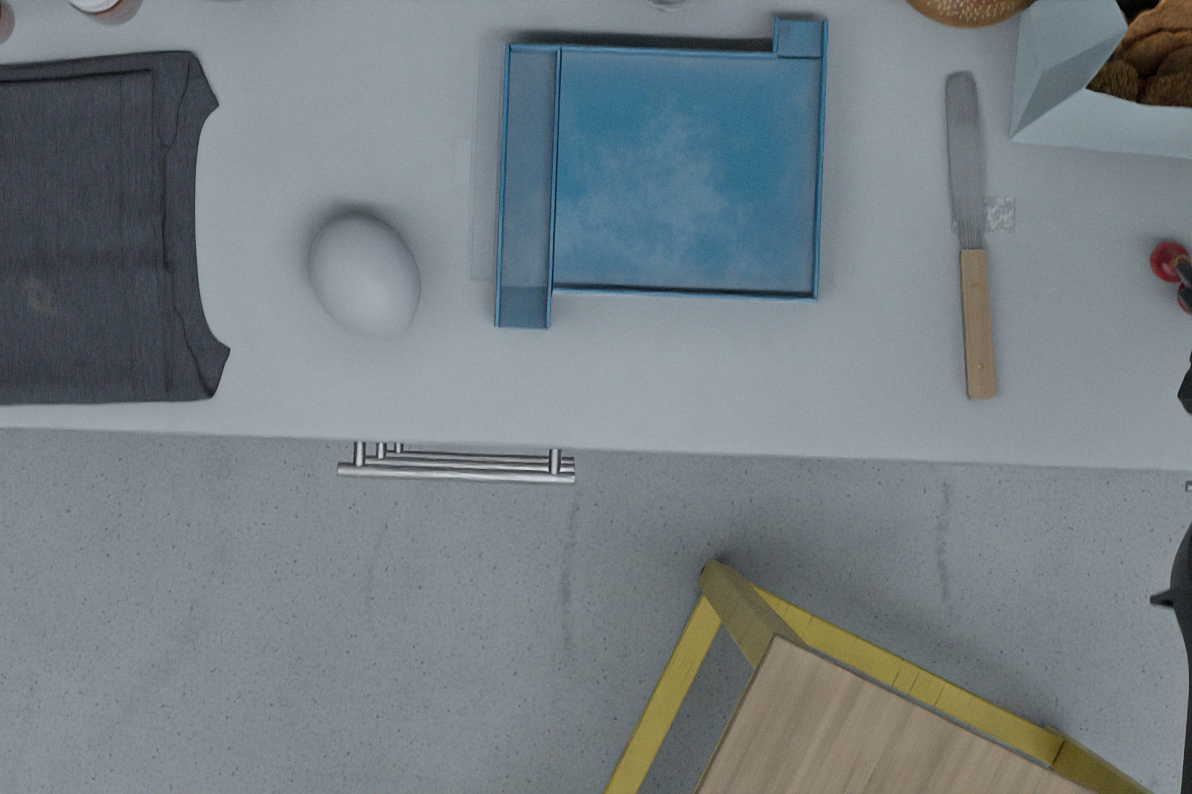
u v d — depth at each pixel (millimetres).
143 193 1705
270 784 2613
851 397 1714
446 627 2613
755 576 2613
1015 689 2613
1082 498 2613
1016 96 1707
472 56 1714
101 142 1705
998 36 1714
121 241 1705
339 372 1714
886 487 2613
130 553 2613
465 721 2613
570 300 1714
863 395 1714
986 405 1714
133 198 1704
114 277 1701
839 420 1714
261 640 2613
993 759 1758
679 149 1694
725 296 1680
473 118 1714
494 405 1714
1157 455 1714
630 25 1714
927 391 1714
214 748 2613
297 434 1714
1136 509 2613
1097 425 1714
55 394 1696
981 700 2480
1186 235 1714
